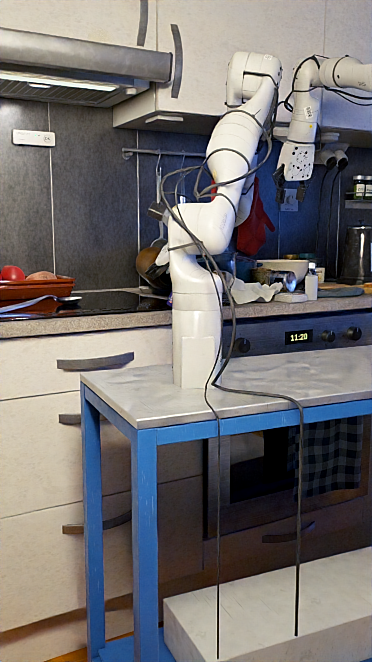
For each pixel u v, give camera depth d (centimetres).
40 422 144.2
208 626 123.5
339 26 201.4
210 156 116.5
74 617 162.6
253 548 180.7
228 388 111.5
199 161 221.4
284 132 171.4
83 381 122.0
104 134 203.3
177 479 165.6
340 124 207.2
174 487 164.6
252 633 121.3
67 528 150.4
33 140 190.5
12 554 145.5
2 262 193.3
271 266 212.6
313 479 174.9
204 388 111.4
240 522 174.2
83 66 152.2
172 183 217.5
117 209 209.0
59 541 150.8
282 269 211.6
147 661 99.9
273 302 175.0
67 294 184.1
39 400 143.3
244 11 184.1
